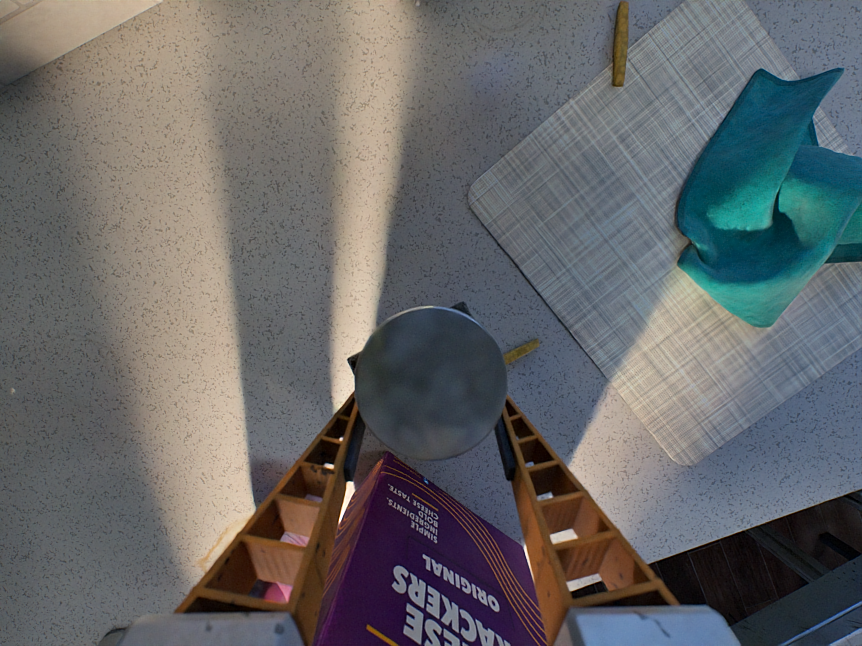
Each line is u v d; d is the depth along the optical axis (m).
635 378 0.292
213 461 0.316
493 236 0.285
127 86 0.283
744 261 0.267
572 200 0.278
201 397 0.310
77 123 0.288
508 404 0.106
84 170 0.292
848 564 0.378
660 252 0.280
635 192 0.276
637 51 0.265
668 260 0.281
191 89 0.282
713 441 0.295
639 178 0.275
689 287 0.282
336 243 0.291
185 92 0.282
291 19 0.273
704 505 0.304
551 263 0.284
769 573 1.264
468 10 0.268
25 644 0.345
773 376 0.288
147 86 0.283
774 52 0.261
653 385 0.292
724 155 0.260
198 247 0.296
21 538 0.332
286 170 0.286
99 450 0.319
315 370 0.304
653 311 0.285
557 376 0.296
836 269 0.277
